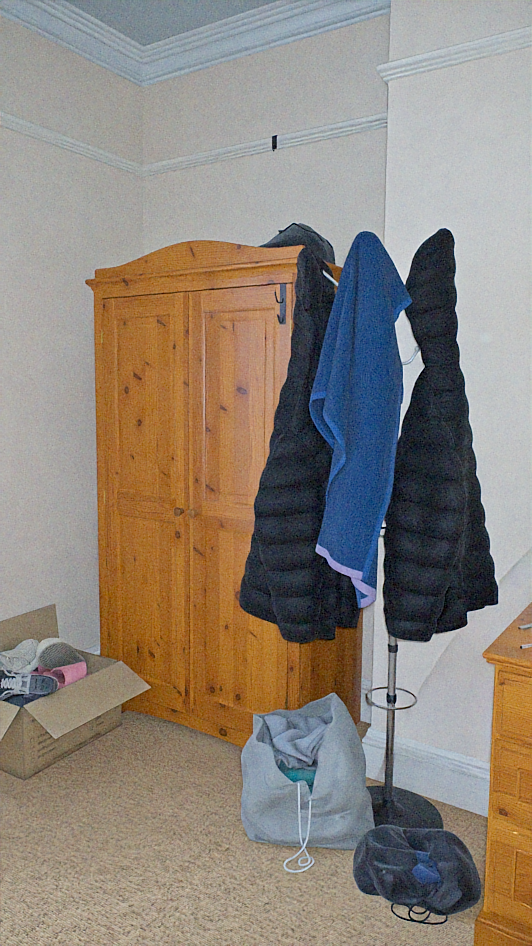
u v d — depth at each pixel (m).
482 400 2.165
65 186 2.926
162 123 3.204
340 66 2.712
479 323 2.149
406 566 1.912
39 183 2.818
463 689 2.281
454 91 2.127
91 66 2.996
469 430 2.006
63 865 2.010
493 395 2.145
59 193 2.903
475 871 1.897
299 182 2.853
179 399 2.611
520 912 1.649
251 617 2.523
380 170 2.662
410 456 1.939
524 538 2.133
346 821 2.073
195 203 3.144
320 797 2.067
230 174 3.029
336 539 1.894
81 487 3.112
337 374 1.836
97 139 3.051
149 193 3.282
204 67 3.041
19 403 2.811
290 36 2.799
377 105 2.646
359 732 2.797
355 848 2.090
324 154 2.782
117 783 2.425
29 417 2.856
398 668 2.400
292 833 2.070
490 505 2.180
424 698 2.358
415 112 2.198
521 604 2.156
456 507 1.852
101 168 3.081
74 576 3.114
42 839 2.124
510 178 2.063
